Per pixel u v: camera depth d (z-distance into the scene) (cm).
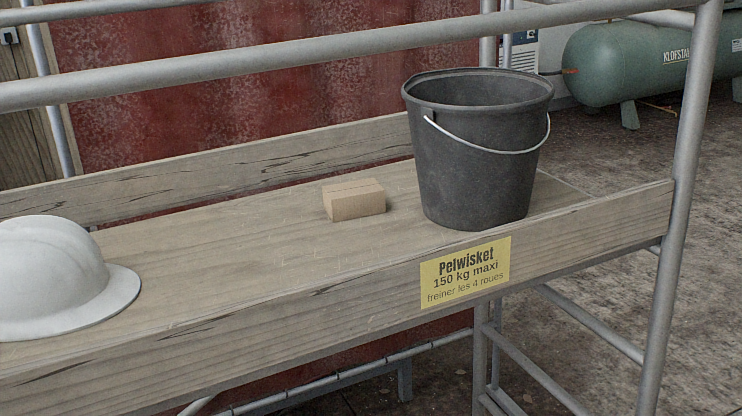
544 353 271.0
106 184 132.9
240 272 115.9
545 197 137.6
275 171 148.3
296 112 174.7
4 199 125.4
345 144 153.7
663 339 131.1
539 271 109.4
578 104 564.1
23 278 99.2
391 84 183.5
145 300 109.1
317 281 91.7
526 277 108.6
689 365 260.0
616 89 476.3
